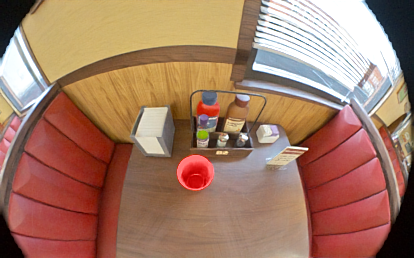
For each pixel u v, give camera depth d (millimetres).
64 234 216
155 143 372
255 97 486
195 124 535
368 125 232
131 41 279
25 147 146
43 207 171
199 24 255
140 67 369
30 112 182
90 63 305
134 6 183
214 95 350
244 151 427
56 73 275
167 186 394
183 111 575
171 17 233
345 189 318
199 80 430
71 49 223
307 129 662
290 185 390
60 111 333
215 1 193
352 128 330
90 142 546
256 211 345
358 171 263
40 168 210
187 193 384
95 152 587
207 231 312
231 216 340
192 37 291
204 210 353
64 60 246
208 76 414
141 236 286
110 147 723
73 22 141
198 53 333
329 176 460
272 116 581
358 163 273
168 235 299
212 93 355
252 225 318
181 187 395
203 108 379
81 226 339
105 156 669
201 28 266
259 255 251
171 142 459
